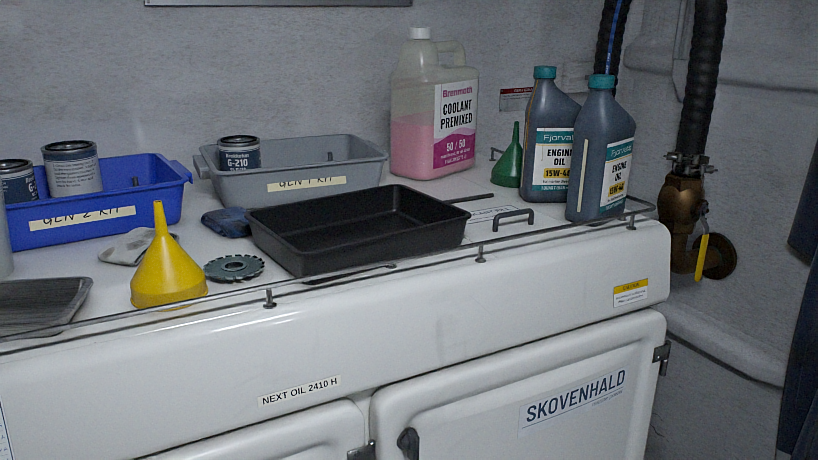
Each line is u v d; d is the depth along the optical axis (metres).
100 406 0.653
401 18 1.443
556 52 1.681
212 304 0.745
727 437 1.685
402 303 0.803
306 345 0.750
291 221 0.949
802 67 1.339
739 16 1.471
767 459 1.589
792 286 1.461
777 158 1.444
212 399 0.707
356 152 1.264
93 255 0.880
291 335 0.739
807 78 1.338
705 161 1.411
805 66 1.337
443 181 1.247
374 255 0.829
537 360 0.913
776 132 1.437
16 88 1.136
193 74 1.270
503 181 1.214
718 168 1.582
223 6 1.256
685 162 1.435
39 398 0.625
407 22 1.453
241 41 1.293
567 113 1.064
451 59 1.538
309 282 0.789
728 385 1.656
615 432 1.070
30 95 1.149
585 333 0.960
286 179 1.069
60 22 1.136
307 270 0.779
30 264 0.849
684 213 1.452
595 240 0.956
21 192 0.955
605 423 1.043
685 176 1.450
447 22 1.501
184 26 1.234
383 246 0.832
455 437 0.883
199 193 1.158
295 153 1.266
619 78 1.799
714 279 1.629
